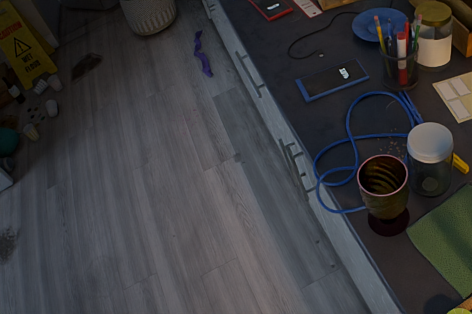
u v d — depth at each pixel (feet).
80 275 5.616
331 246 5.780
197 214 6.124
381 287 3.122
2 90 7.618
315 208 5.139
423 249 2.452
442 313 2.259
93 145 6.989
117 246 5.869
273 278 5.556
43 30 8.371
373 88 3.169
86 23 9.271
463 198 2.612
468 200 2.601
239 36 3.622
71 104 7.645
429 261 2.418
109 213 6.190
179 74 7.842
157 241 5.900
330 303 5.351
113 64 8.216
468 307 2.237
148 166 6.656
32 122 7.467
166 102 7.442
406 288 2.344
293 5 3.817
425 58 3.117
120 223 6.084
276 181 6.382
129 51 8.410
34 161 6.882
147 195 6.344
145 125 7.163
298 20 3.680
